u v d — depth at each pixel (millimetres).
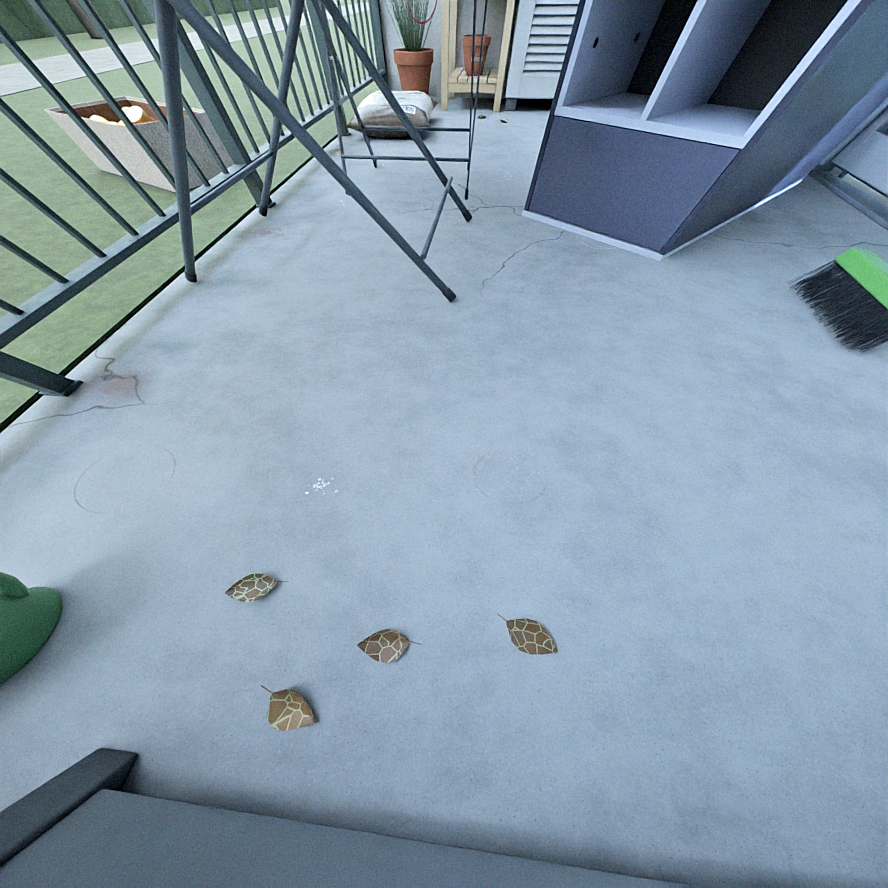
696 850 232
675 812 243
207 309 614
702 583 334
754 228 796
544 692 284
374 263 709
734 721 272
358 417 462
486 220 830
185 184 461
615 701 280
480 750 263
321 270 693
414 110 1159
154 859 189
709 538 360
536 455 424
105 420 461
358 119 869
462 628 312
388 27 1449
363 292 644
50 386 467
